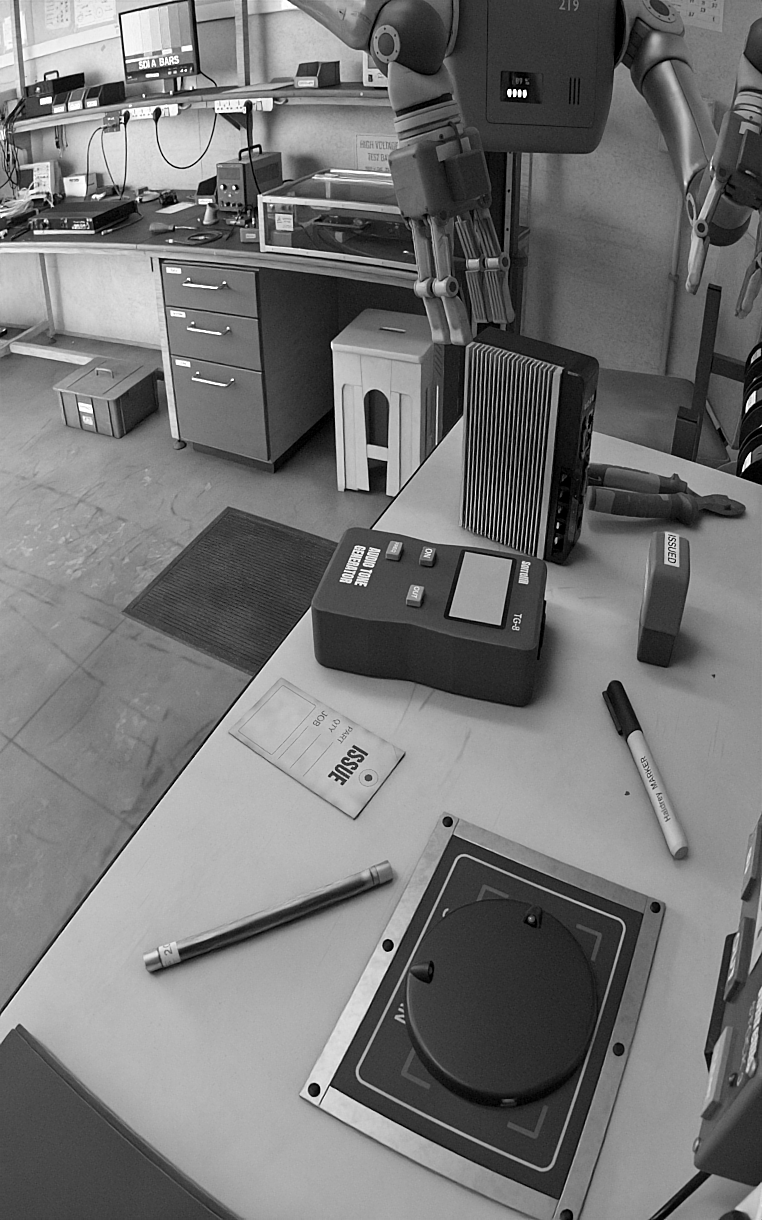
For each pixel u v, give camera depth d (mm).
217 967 403
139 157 3110
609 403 1964
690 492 733
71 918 421
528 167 2282
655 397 2008
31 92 2844
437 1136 332
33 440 2963
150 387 3022
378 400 2696
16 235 2738
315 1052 368
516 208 1266
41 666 1976
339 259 2066
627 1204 301
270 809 485
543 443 618
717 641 592
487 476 672
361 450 2476
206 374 2549
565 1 909
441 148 621
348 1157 327
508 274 1315
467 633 531
